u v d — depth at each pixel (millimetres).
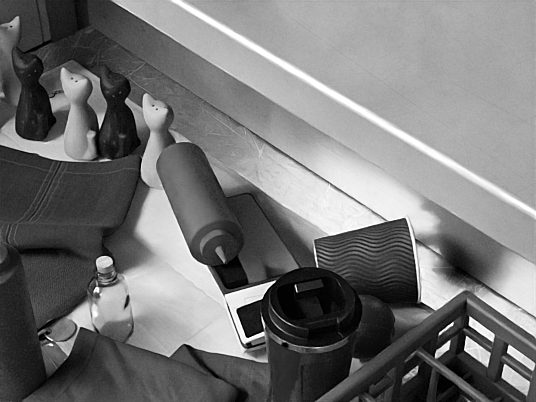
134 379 1016
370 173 1174
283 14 574
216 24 570
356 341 1012
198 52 593
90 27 1478
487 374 1005
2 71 1319
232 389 996
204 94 1346
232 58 572
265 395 1013
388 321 1018
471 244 1107
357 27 565
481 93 523
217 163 1266
